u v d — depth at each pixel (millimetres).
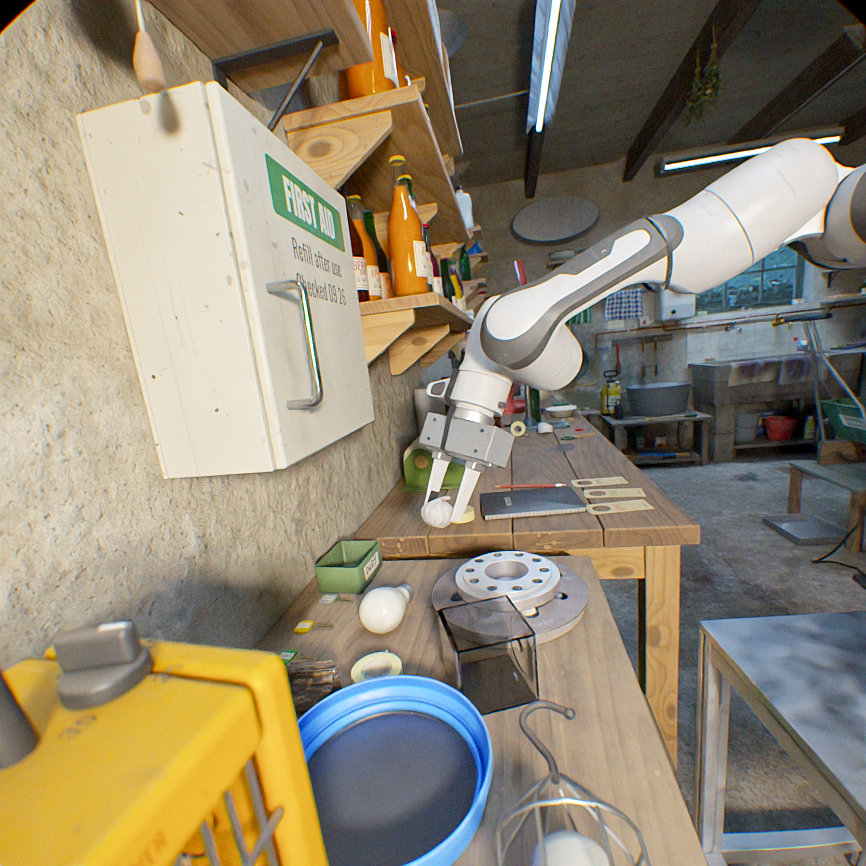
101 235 398
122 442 406
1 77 317
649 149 3382
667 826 310
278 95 750
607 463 1235
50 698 174
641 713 407
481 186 4255
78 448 364
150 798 129
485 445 642
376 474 1139
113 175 385
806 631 768
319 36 545
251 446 424
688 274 523
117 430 401
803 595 1930
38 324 339
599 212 4141
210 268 390
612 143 3630
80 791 131
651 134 3209
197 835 208
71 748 148
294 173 483
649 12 2180
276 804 188
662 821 314
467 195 2645
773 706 628
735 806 1114
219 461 434
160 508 444
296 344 463
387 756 385
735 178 498
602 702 424
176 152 372
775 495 3063
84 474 367
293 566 695
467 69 2472
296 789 192
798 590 1970
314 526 777
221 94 361
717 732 844
